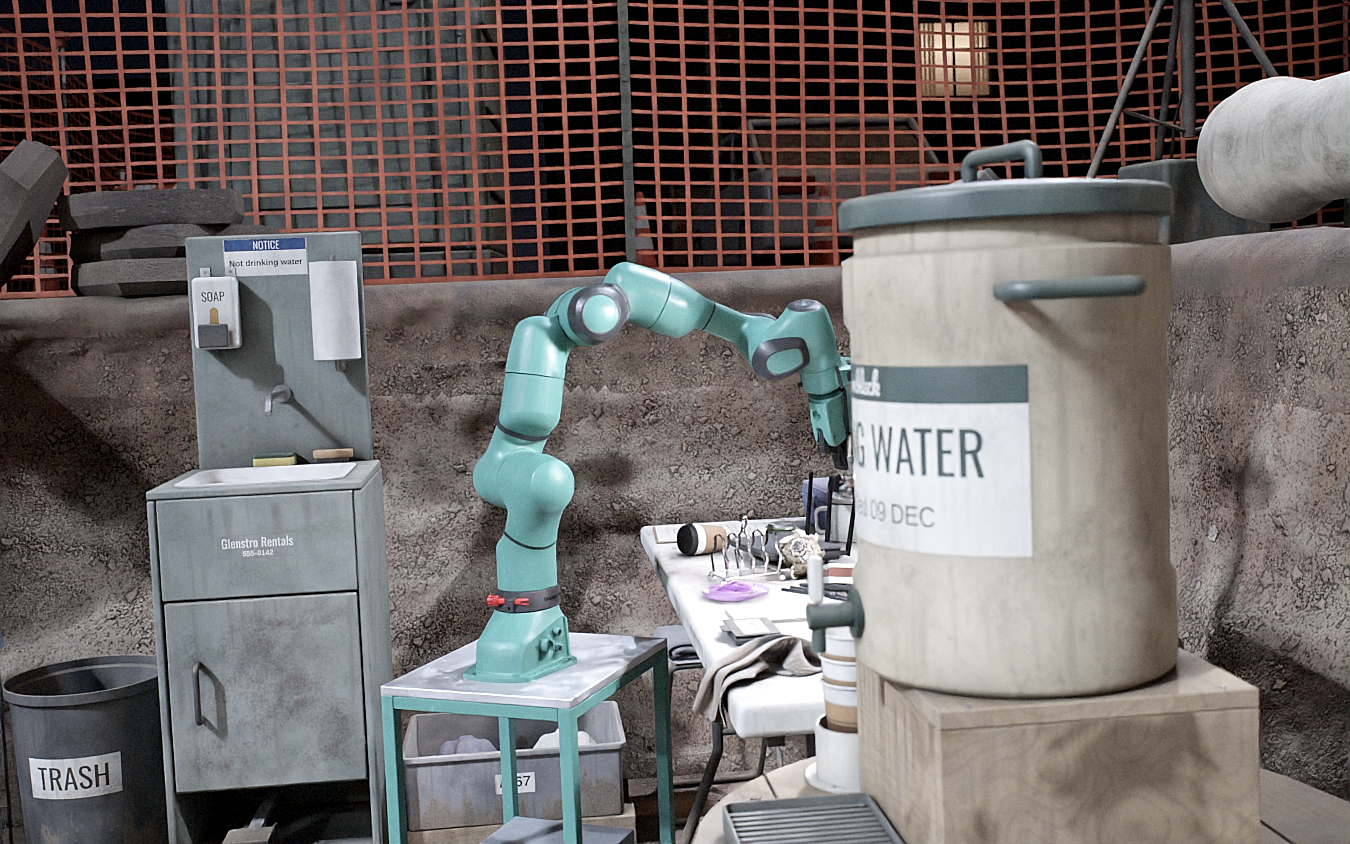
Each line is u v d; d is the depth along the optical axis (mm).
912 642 1312
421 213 5069
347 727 3116
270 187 5033
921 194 1266
